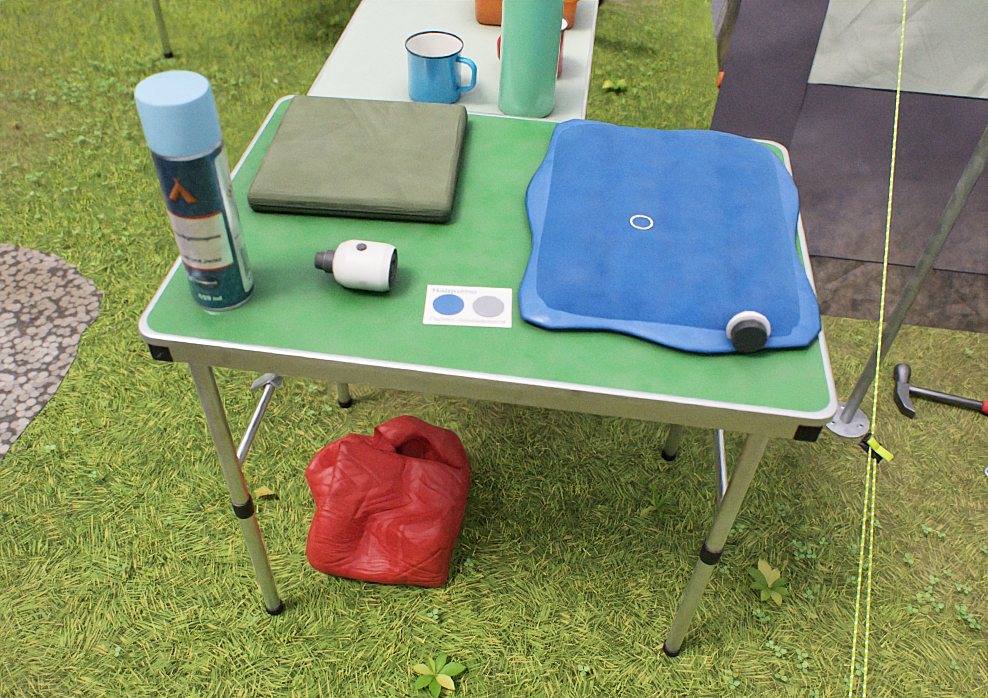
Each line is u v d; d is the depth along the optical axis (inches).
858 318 71.50
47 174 83.51
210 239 32.05
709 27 110.51
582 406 33.14
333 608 51.66
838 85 67.40
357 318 34.49
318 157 40.72
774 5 66.45
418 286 35.97
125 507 56.63
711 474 59.74
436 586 52.64
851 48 66.69
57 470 58.61
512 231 38.82
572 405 33.18
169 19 108.29
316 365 33.68
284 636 50.55
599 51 104.96
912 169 67.99
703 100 97.01
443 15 58.30
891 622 52.15
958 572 54.71
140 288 72.04
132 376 64.94
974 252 69.01
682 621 47.24
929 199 68.40
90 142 87.73
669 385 32.30
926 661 50.44
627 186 39.54
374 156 40.90
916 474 60.18
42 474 58.35
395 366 32.65
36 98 93.69
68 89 95.24
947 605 53.05
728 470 60.03
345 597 52.43
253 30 106.68
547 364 32.93
